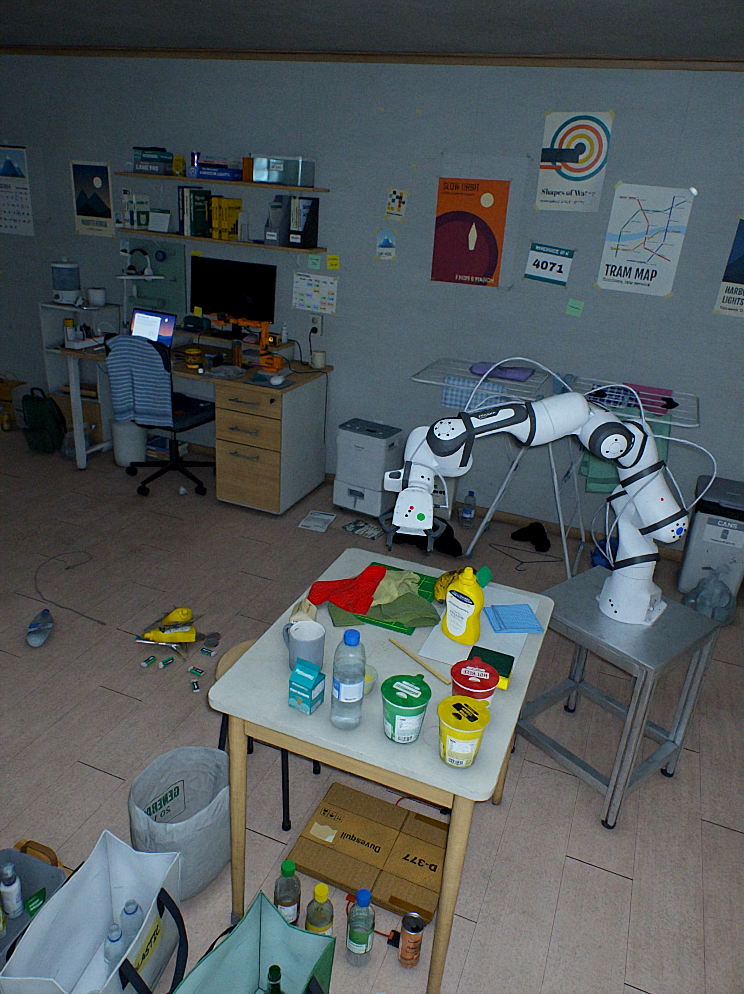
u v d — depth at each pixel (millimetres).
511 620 1870
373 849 2038
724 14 2352
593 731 2595
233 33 3354
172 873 1660
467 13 2610
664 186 3309
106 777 2246
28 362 5109
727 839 2195
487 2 2431
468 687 1459
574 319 3650
